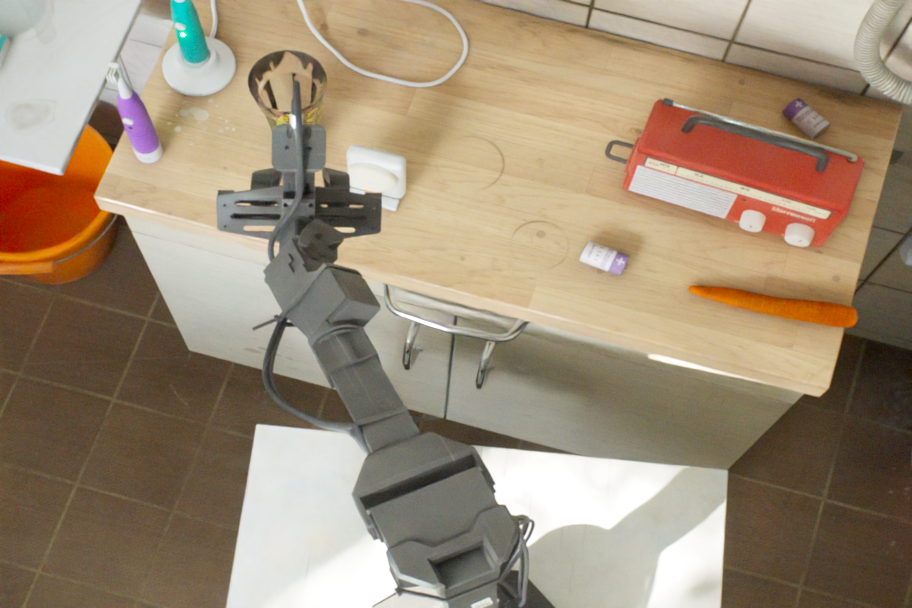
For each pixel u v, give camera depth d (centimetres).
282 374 243.7
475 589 121.6
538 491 165.1
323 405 251.1
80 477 246.7
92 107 184.4
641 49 182.1
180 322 230.2
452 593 120.8
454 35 182.6
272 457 166.2
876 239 217.7
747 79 180.9
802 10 167.3
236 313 216.6
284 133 142.6
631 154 172.8
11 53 186.2
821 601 240.8
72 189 263.5
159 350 254.0
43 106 183.8
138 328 255.4
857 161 164.4
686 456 223.2
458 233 173.8
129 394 251.4
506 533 119.2
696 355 169.4
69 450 248.0
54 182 263.1
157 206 174.6
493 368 206.4
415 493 121.5
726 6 170.8
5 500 245.1
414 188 175.6
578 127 178.5
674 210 175.0
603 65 181.3
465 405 230.4
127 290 257.7
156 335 254.9
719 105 179.7
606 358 189.2
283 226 144.5
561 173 176.4
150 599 239.9
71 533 243.4
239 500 245.5
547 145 177.7
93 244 245.3
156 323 255.6
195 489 246.0
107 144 241.0
